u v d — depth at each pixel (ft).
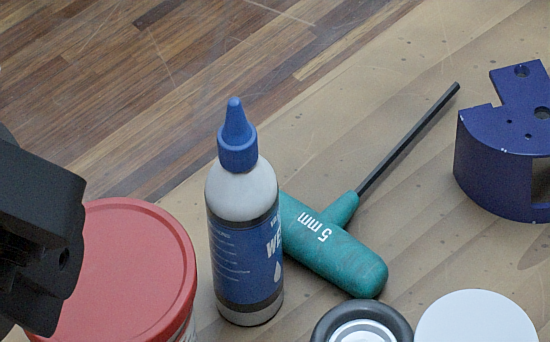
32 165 0.955
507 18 3.248
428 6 3.293
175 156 7.317
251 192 2.503
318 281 2.744
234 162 2.479
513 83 2.878
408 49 3.193
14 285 1.157
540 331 2.631
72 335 2.356
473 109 2.833
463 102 3.065
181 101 7.601
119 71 7.796
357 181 2.921
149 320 2.368
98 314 2.383
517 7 3.272
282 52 7.828
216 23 8.031
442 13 3.273
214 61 7.809
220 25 8.017
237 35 7.949
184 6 8.152
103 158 7.337
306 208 2.795
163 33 7.997
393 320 2.468
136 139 7.420
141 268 2.448
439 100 3.012
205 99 7.601
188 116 7.518
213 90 7.647
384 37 3.226
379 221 2.842
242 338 2.659
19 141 7.460
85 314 2.385
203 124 7.469
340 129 3.029
